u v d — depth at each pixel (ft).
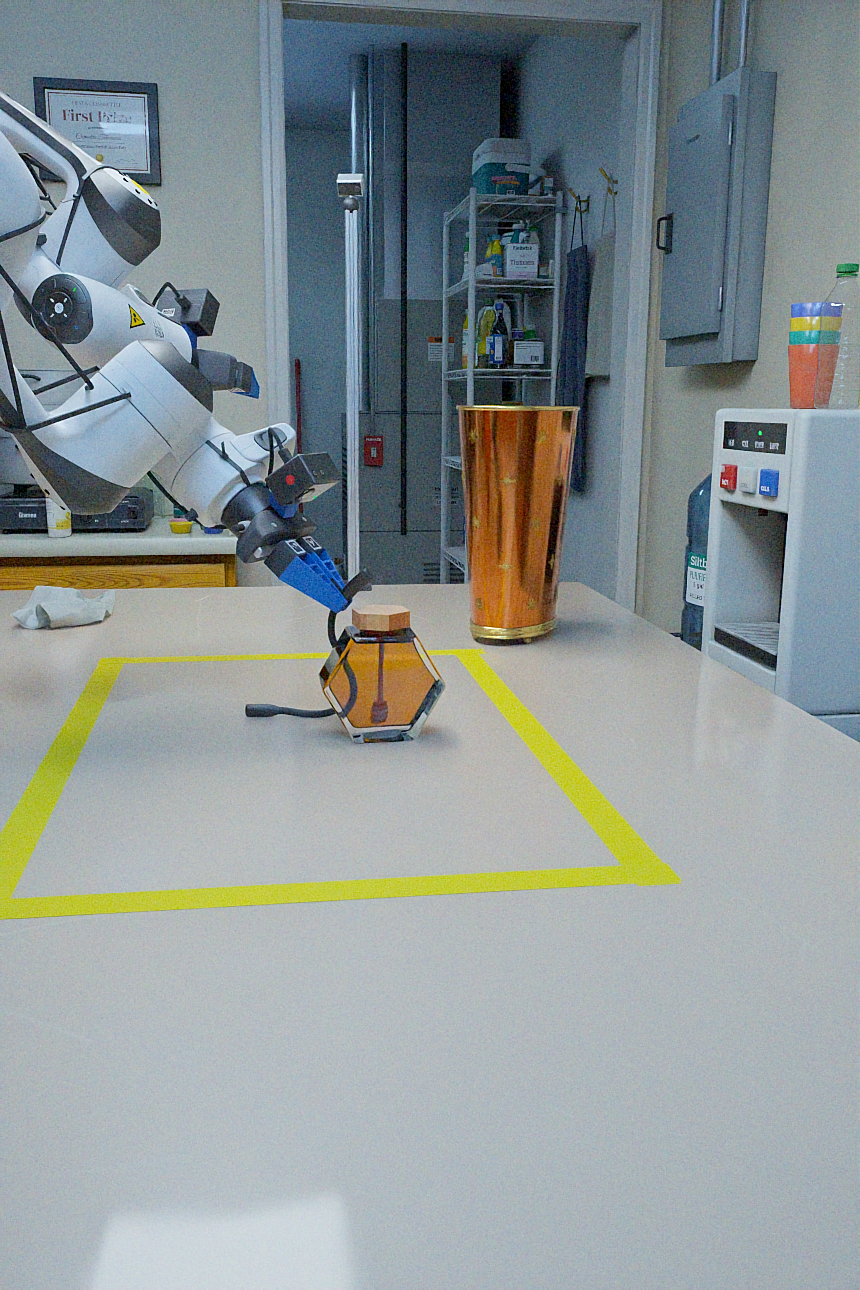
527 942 2.284
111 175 3.840
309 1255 1.441
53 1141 1.659
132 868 2.631
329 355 19.946
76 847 2.752
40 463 3.286
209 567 8.518
